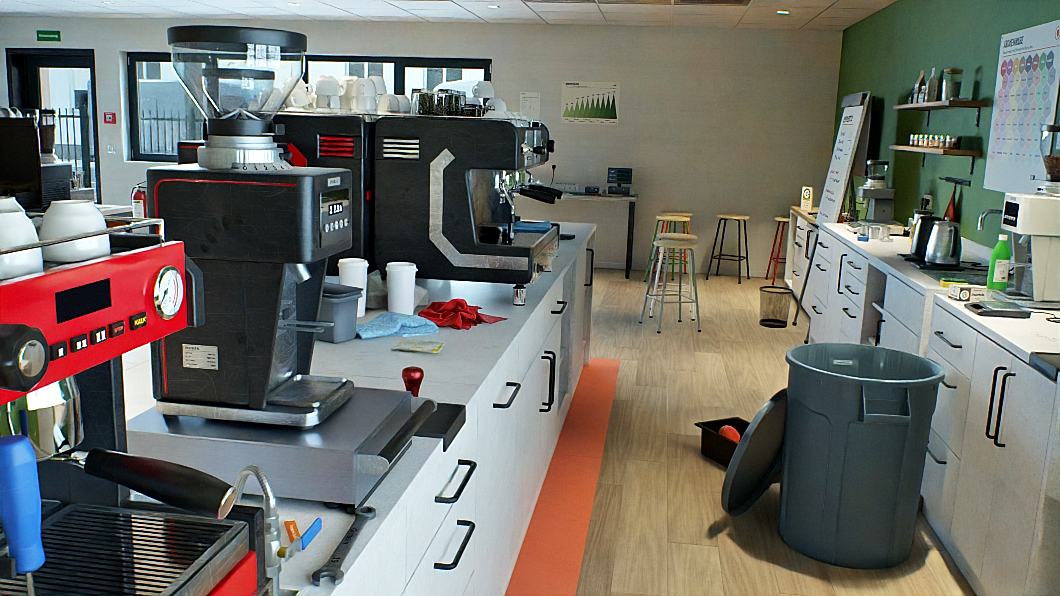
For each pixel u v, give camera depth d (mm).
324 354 2315
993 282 3641
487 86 3480
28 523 655
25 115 10535
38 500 660
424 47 9512
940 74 5591
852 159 6210
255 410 1445
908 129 6265
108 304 792
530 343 2946
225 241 1399
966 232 4950
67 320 736
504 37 9370
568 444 4308
